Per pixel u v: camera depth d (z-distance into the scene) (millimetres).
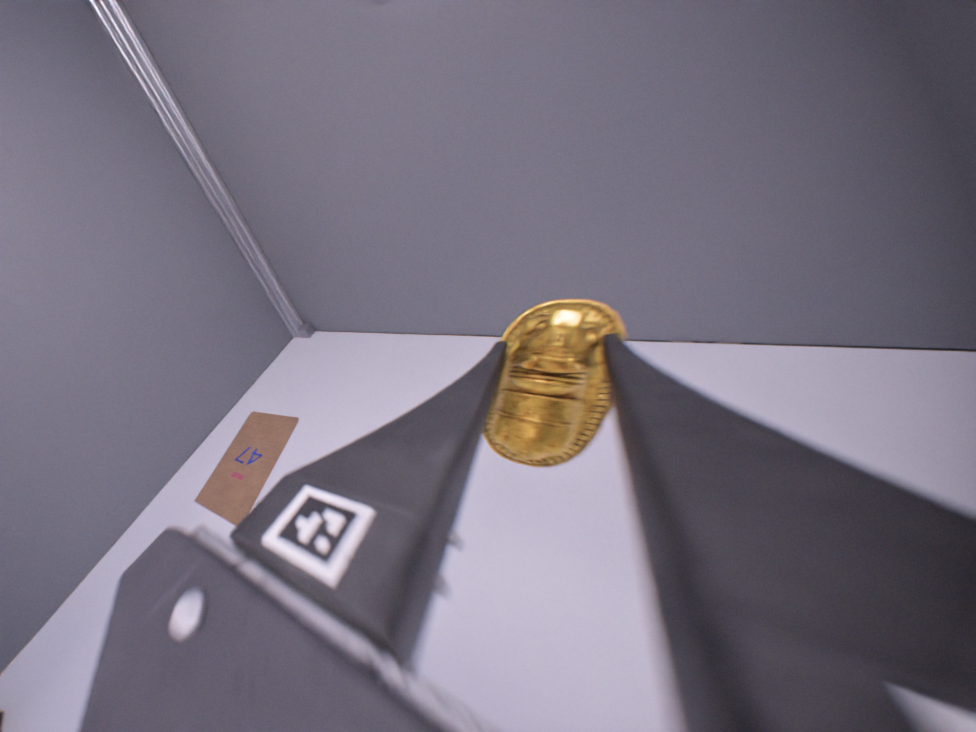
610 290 296
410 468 68
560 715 191
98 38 394
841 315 222
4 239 380
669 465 51
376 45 266
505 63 229
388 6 244
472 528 282
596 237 273
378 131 315
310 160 385
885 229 187
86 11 381
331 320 624
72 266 430
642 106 207
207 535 76
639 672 187
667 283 267
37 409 441
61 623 494
